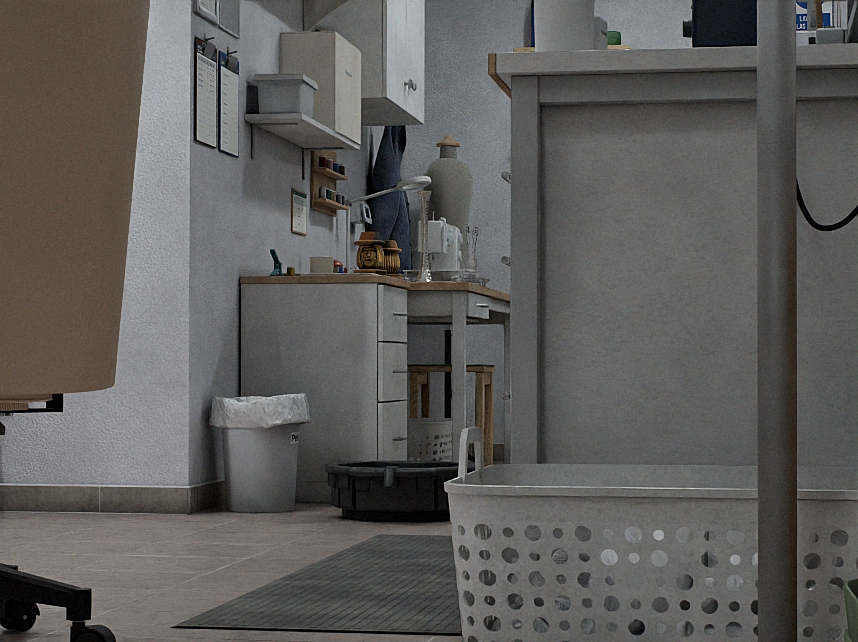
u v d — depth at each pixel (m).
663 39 8.901
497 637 2.149
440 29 9.085
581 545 2.124
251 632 3.224
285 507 5.860
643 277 2.712
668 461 2.700
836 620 2.081
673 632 2.113
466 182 8.660
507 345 8.108
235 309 6.274
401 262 8.356
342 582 3.927
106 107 2.845
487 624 2.393
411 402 7.779
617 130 2.723
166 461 5.763
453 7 9.076
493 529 2.140
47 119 2.755
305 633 3.213
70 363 2.849
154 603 3.612
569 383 2.727
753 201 2.687
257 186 6.555
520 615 2.142
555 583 2.132
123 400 5.791
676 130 2.708
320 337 6.269
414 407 7.776
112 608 3.538
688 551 2.104
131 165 2.950
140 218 5.794
